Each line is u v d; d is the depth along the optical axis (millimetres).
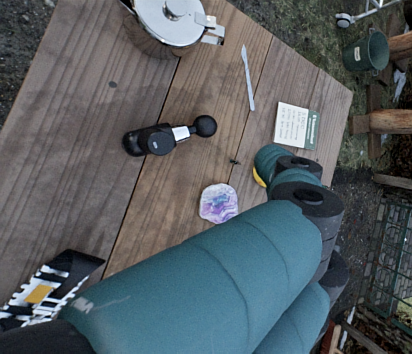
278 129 645
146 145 355
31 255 378
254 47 591
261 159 73
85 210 412
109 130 423
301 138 700
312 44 1704
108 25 412
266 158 71
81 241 412
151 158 468
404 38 2080
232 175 581
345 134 2017
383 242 2345
